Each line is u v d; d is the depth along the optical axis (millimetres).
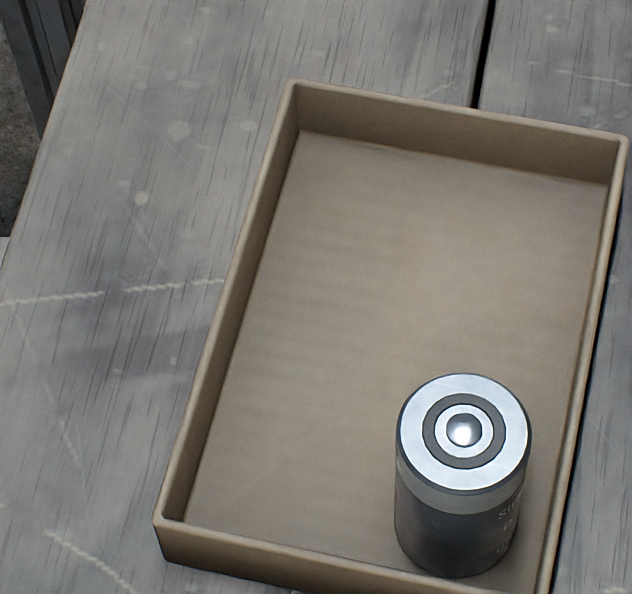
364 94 493
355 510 454
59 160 517
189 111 525
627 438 465
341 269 492
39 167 516
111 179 513
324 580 432
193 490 458
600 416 469
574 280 487
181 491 446
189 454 447
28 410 475
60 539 455
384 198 504
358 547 448
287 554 422
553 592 444
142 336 486
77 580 449
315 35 539
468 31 538
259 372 475
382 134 507
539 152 496
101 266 498
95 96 529
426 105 490
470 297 486
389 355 477
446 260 492
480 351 477
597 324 483
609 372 476
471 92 528
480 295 486
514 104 523
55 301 492
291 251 495
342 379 474
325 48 536
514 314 482
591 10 541
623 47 533
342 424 467
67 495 461
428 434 397
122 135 521
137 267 497
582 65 530
